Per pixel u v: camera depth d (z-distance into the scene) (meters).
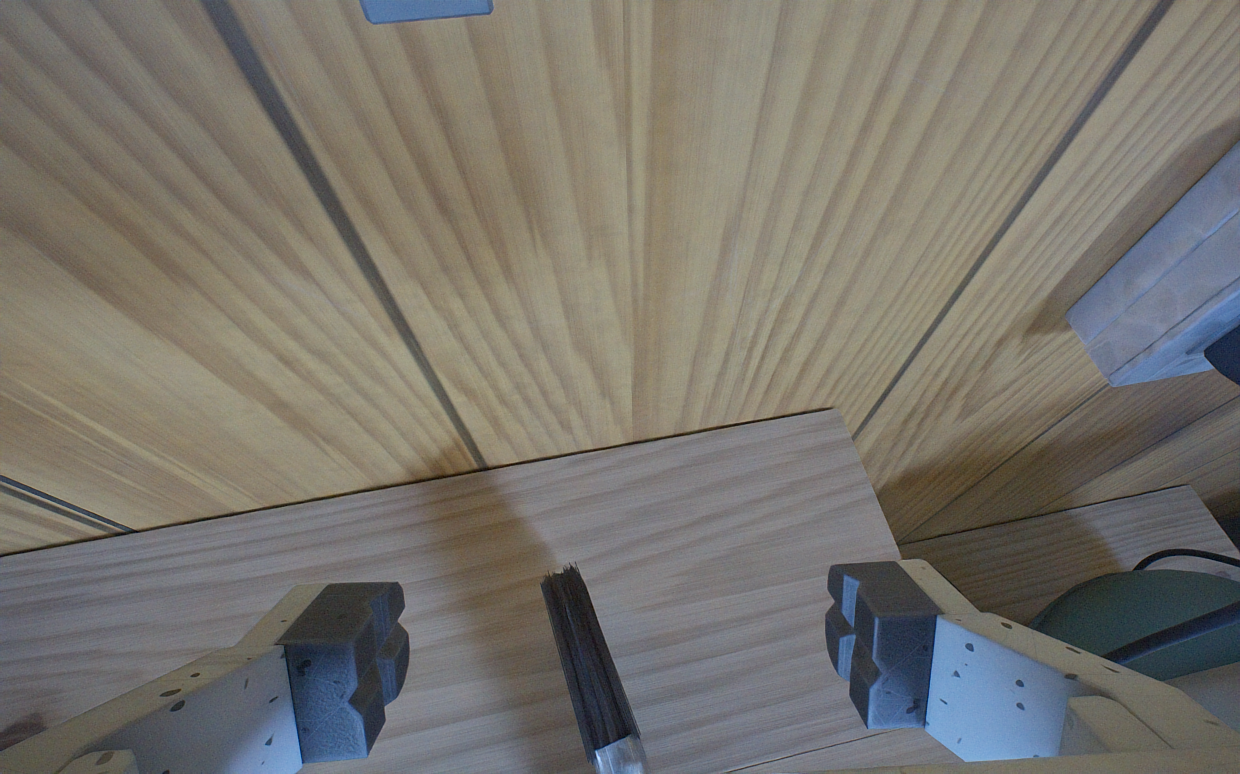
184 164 0.131
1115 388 0.379
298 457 0.246
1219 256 0.206
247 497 0.267
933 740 0.233
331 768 0.224
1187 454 0.587
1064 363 0.327
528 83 0.131
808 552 0.271
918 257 0.216
